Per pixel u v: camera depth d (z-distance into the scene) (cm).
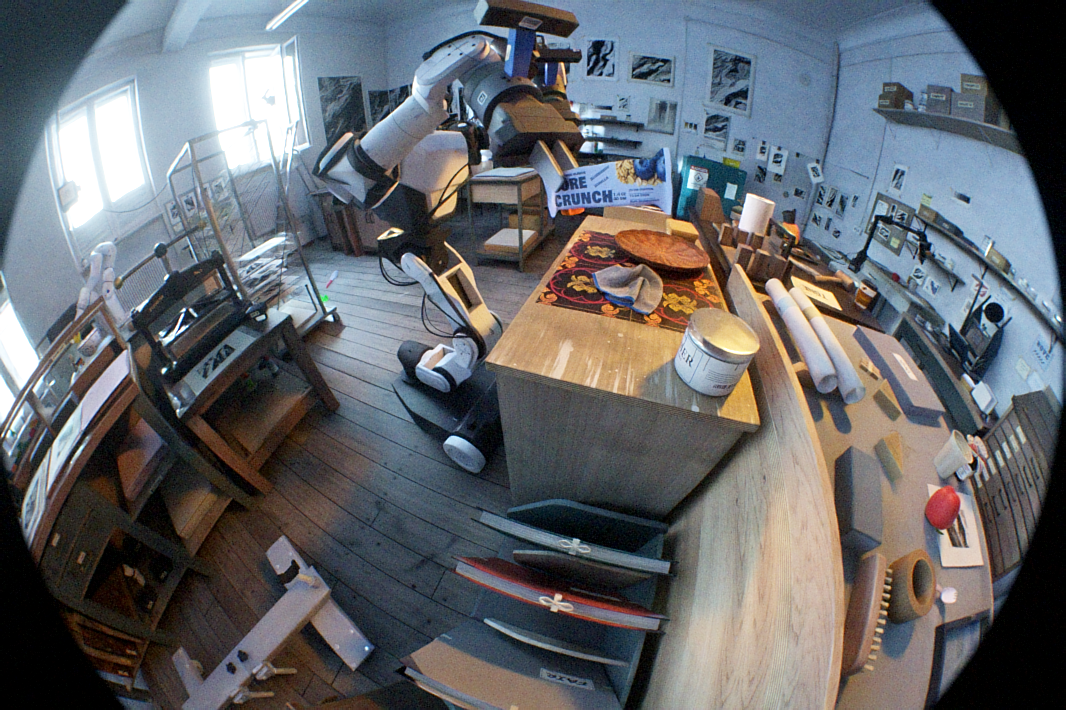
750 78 237.4
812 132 241.3
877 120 121.1
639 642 45.7
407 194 71.9
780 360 41.9
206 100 140.1
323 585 69.7
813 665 10.5
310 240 404.9
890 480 26.2
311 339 205.8
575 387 48.7
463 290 106.9
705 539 51.2
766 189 334.6
